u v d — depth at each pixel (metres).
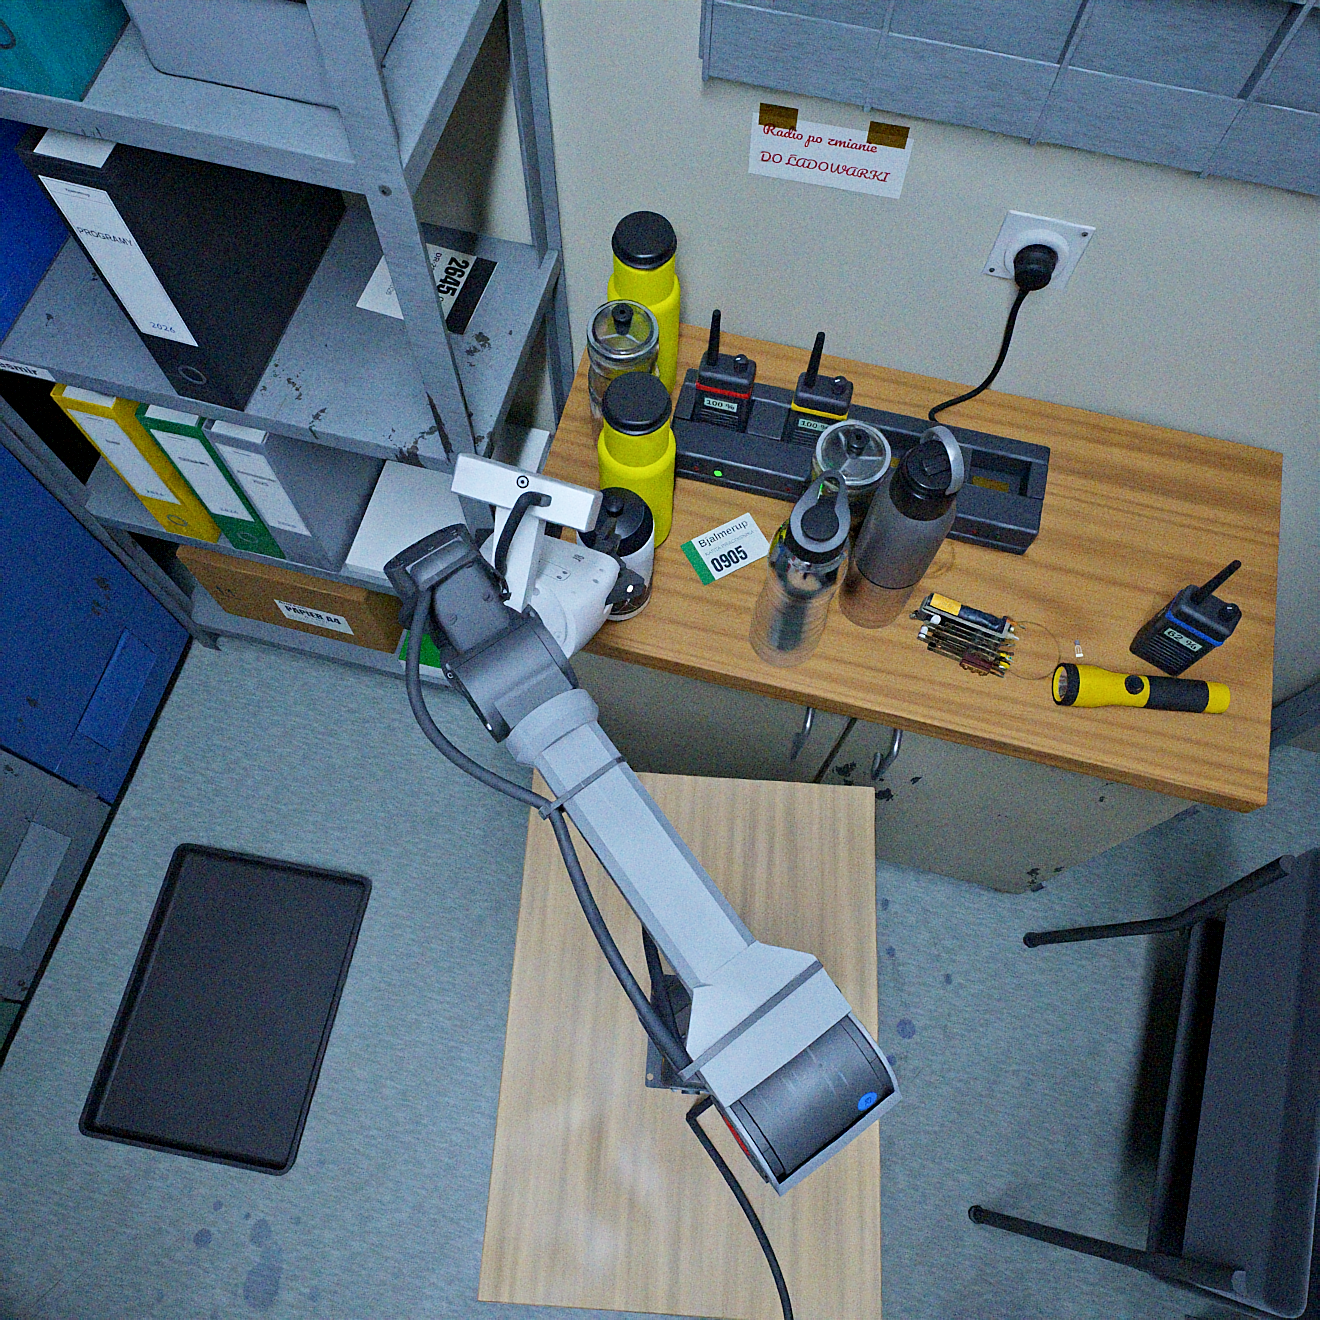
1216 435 1.229
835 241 1.108
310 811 1.853
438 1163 1.651
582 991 0.955
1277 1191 0.909
